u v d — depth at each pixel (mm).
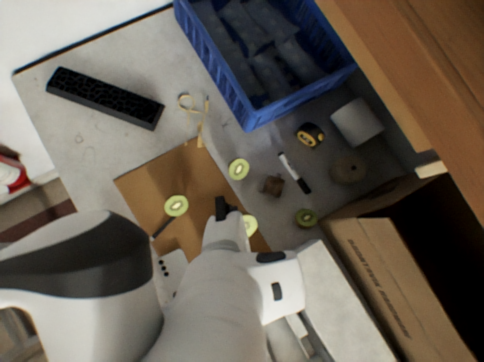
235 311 253
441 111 321
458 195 698
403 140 835
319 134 820
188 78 886
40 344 959
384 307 734
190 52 899
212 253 347
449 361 580
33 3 701
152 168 837
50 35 812
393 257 574
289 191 857
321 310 745
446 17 312
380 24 333
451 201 727
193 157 850
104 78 867
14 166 1179
